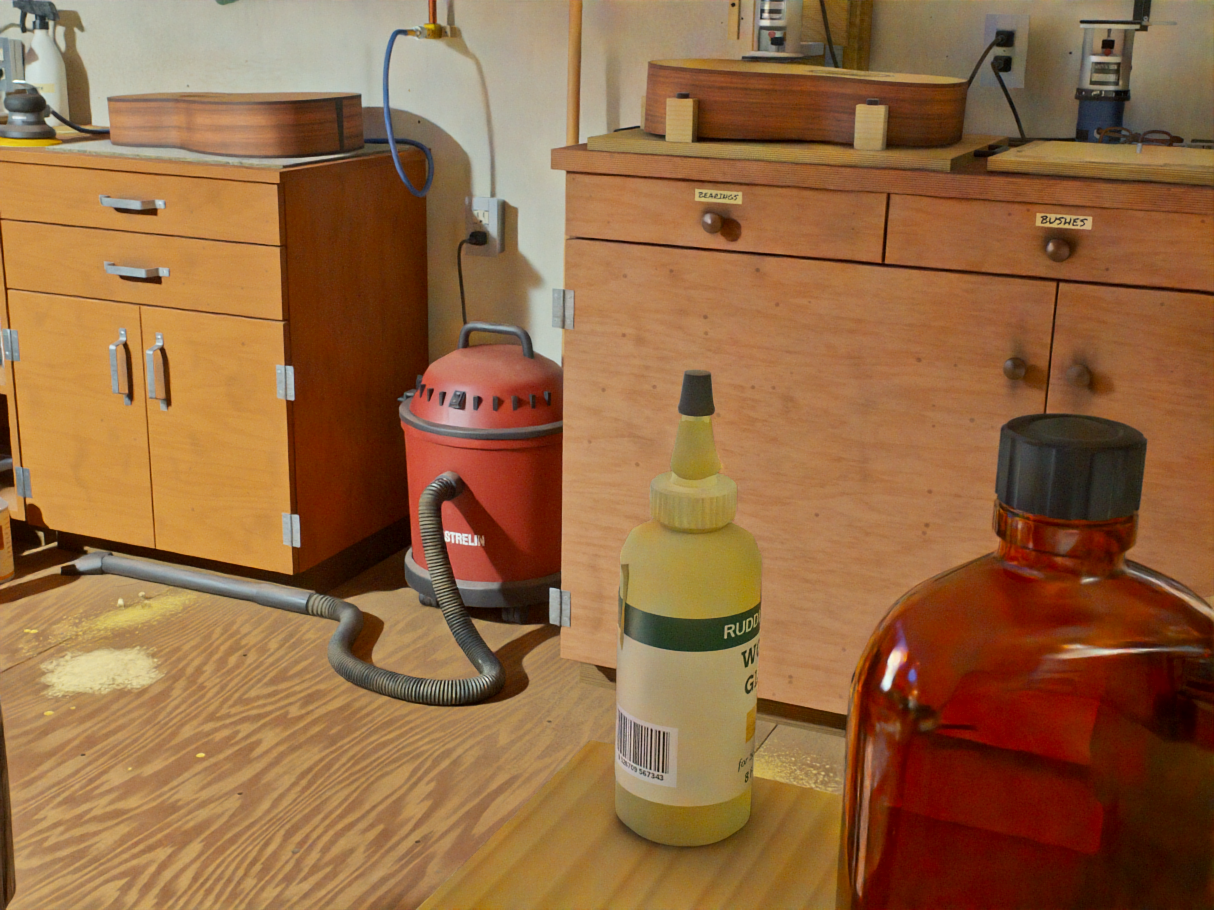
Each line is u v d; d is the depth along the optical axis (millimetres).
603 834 599
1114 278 2056
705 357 2318
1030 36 2611
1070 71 2599
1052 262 2083
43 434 3048
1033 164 2085
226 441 2870
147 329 2880
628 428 2398
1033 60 2618
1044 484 351
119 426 2965
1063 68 2602
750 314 2273
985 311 2134
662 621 565
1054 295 2092
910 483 2237
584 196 2333
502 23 2989
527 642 2793
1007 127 2661
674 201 2277
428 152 3053
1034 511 353
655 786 583
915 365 2192
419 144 3067
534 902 554
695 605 561
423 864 2083
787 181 2186
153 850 2105
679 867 578
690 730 574
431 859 2095
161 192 2791
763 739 2449
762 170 2197
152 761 2343
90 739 2408
